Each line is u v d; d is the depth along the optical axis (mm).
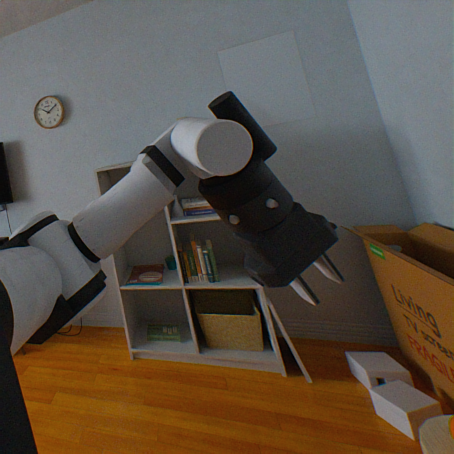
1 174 2456
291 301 1748
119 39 2175
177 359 1697
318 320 1700
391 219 1586
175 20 2022
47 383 1722
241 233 394
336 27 1681
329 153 1685
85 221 385
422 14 1249
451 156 1272
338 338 1656
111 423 1398
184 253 1704
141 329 1952
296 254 361
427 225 1421
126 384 1605
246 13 1854
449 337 1134
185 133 365
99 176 1916
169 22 2037
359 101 1638
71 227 400
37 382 1746
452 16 1136
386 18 1428
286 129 1764
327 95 1691
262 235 366
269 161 1796
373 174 1613
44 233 370
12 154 2531
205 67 1944
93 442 1327
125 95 2154
